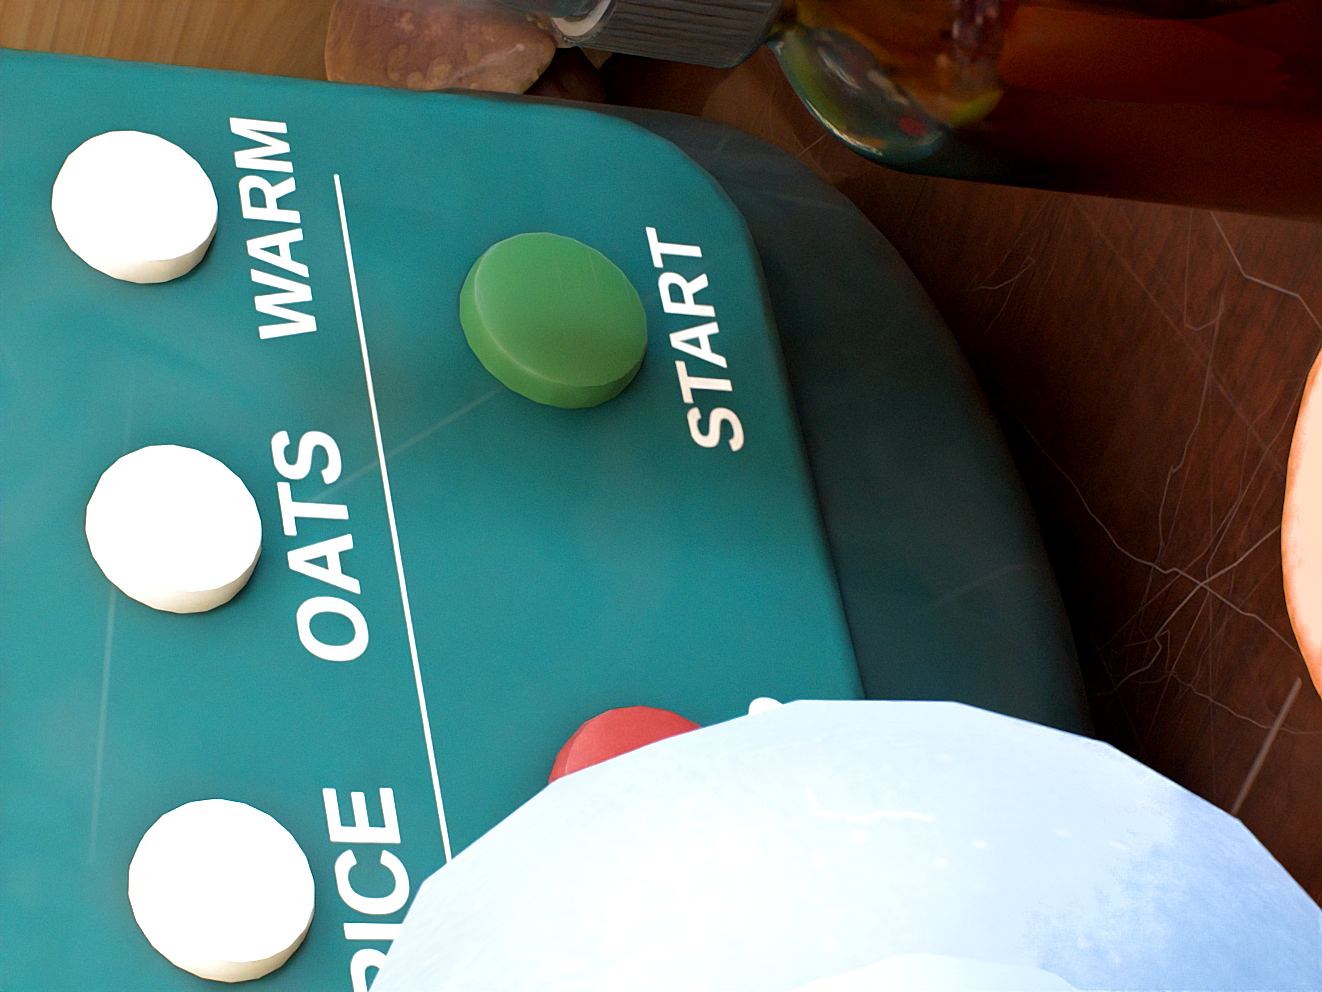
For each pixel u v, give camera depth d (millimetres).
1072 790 68
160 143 357
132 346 347
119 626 328
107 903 312
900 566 375
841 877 64
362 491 349
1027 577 382
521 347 362
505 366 362
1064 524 421
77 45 615
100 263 350
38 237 349
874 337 400
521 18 526
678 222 387
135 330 348
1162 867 66
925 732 70
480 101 386
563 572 354
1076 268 422
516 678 344
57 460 336
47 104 359
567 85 547
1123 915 65
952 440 391
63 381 341
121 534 329
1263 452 383
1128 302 410
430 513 351
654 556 359
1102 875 65
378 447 352
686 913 64
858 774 67
